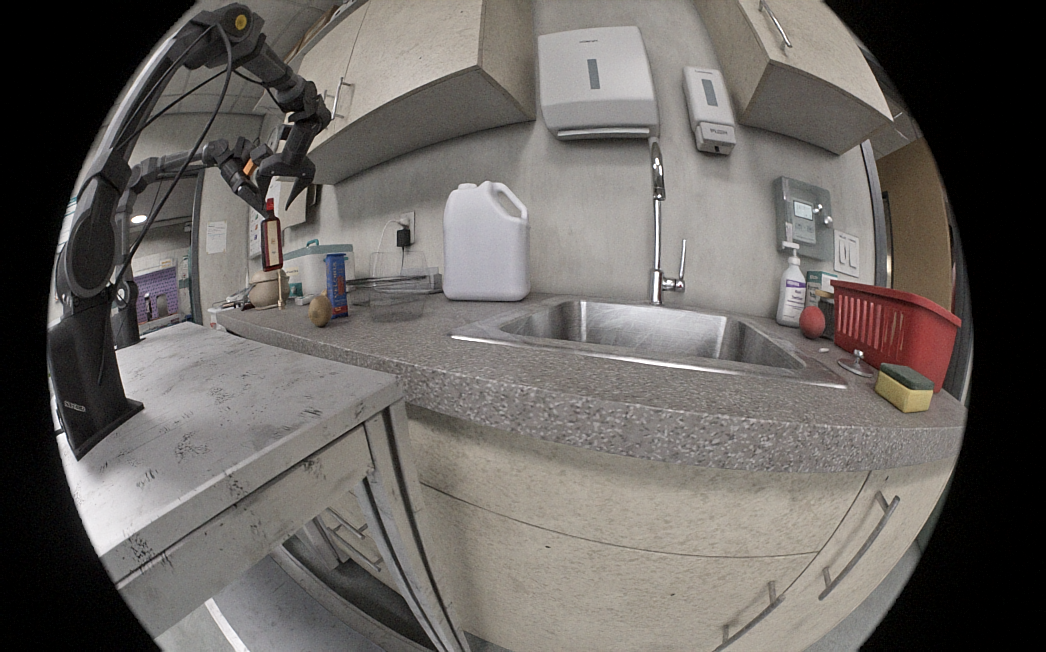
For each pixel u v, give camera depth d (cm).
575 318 67.8
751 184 50.5
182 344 26.3
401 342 31.9
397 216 100.4
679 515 21.5
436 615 23.8
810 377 18.2
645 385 20.5
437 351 28.7
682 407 16.8
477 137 79.9
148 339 30.2
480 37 40.1
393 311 53.3
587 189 71.1
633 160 63.5
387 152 88.2
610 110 52.7
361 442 16.2
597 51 46.5
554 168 73.2
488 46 43.1
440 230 93.6
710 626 21.4
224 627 21.5
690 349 58.0
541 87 56.0
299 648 26.7
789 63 15.4
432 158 88.5
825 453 11.3
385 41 48.5
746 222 54.3
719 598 20.4
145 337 30.9
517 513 29.6
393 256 105.2
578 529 26.7
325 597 50.9
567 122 59.2
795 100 24.0
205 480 6.5
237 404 13.0
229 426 10.6
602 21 50.1
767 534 17.2
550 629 34.8
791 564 15.5
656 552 23.4
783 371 20.7
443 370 23.8
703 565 21.0
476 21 38.2
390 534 19.6
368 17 48.2
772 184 47.3
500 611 38.8
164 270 253.7
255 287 65.1
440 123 70.7
